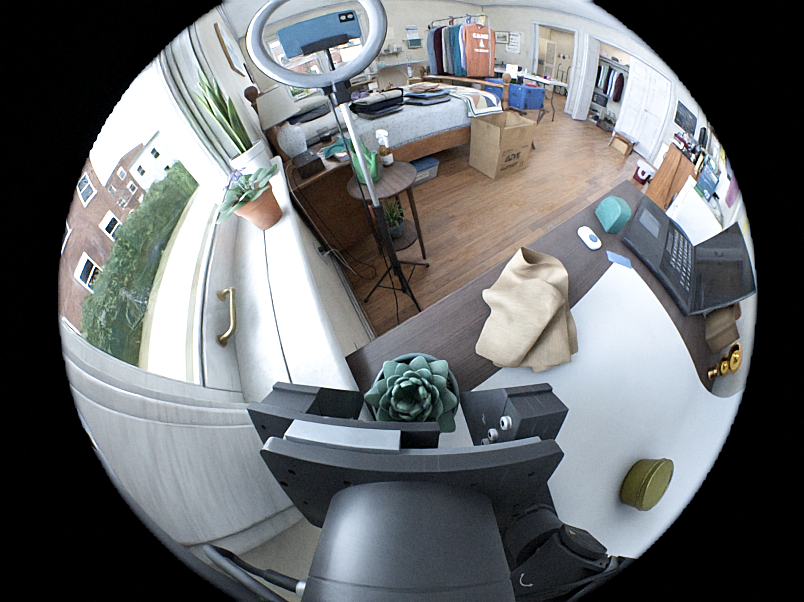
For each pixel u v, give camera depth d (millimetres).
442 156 1809
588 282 255
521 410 69
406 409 136
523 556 76
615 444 146
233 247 356
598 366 199
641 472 93
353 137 366
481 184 1509
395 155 1337
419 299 1110
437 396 145
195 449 55
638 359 185
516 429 67
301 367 217
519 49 2095
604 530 78
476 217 1336
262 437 65
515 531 110
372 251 1325
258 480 78
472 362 236
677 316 186
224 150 404
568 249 287
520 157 1434
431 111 1179
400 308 1102
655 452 109
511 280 276
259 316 261
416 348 255
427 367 169
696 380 119
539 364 205
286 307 260
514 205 1348
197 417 71
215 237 304
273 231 352
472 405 126
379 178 760
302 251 316
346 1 1035
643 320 206
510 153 1349
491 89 1350
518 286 233
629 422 152
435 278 1156
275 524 63
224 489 53
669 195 854
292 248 315
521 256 210
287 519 73
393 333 269
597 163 1572
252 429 103
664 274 212
